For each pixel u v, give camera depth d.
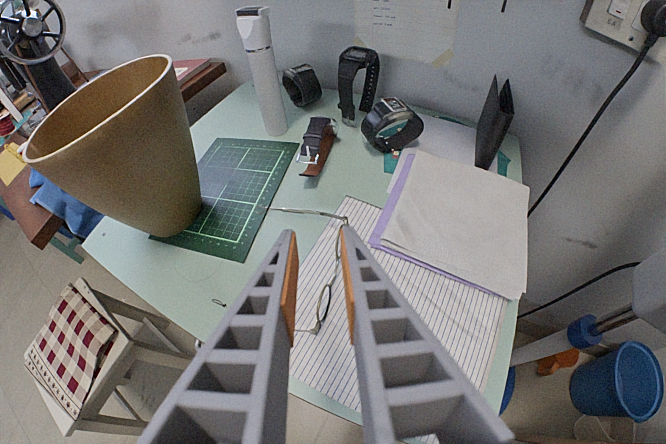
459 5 0.257
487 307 0.215
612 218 0.362
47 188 0.261
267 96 0.307
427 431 0.054
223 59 0.480
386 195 0.291
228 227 0.276
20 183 0.322
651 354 0.499
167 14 0.419
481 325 0.207
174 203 0.231
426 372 0.057
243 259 0.254
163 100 0.166
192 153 0.235
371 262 0.083
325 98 0.412
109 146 0.143
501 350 0.194
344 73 0.295
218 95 0.574
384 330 0.065
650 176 0.267
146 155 0.172
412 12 0.291
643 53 0.151
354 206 0.284
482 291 0.224
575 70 0.242
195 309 0.231
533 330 0.790
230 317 0.064
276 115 0.333
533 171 0.393
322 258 0.253
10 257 1.175
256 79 0.289
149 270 0.256
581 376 0.653
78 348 0.440
